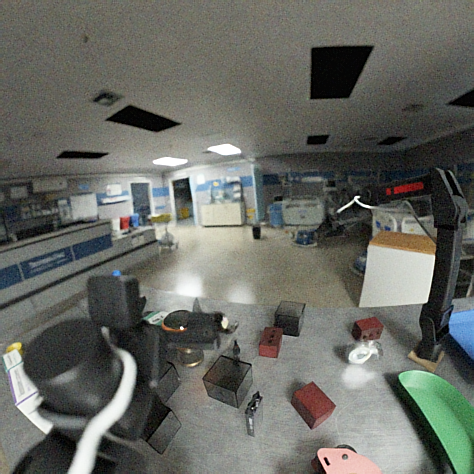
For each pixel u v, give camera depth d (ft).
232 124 10.915
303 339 1.568
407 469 0.299
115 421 0.247
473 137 5.284
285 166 21.030
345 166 18.598
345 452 0.440
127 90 5.084
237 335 1.760
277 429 0.758
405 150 13.827
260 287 8.353
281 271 9.754
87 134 7.693
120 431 0.273
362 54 3.479
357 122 9.664
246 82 5.920
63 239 6.660
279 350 1.477
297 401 0.854
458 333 0.911
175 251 15.025
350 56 3.711
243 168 22.770
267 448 0.643
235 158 22.768
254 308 2.216
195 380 1.212
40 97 3.437
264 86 6.260
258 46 3.804
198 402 1.004
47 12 1.262
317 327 1.695
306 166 20.199
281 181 21.587
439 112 5.537
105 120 6.838
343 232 2.080
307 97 7.042
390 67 3.706
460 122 5.704
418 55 2.723
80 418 0.186
